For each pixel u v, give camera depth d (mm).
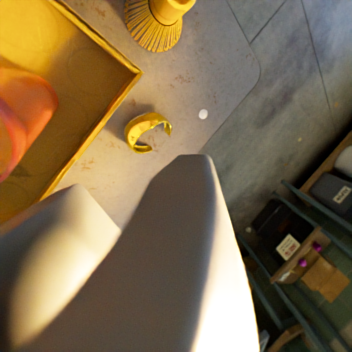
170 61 220
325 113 1777
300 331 1448
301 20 1162
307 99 1547
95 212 95
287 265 1510
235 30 241
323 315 1667
